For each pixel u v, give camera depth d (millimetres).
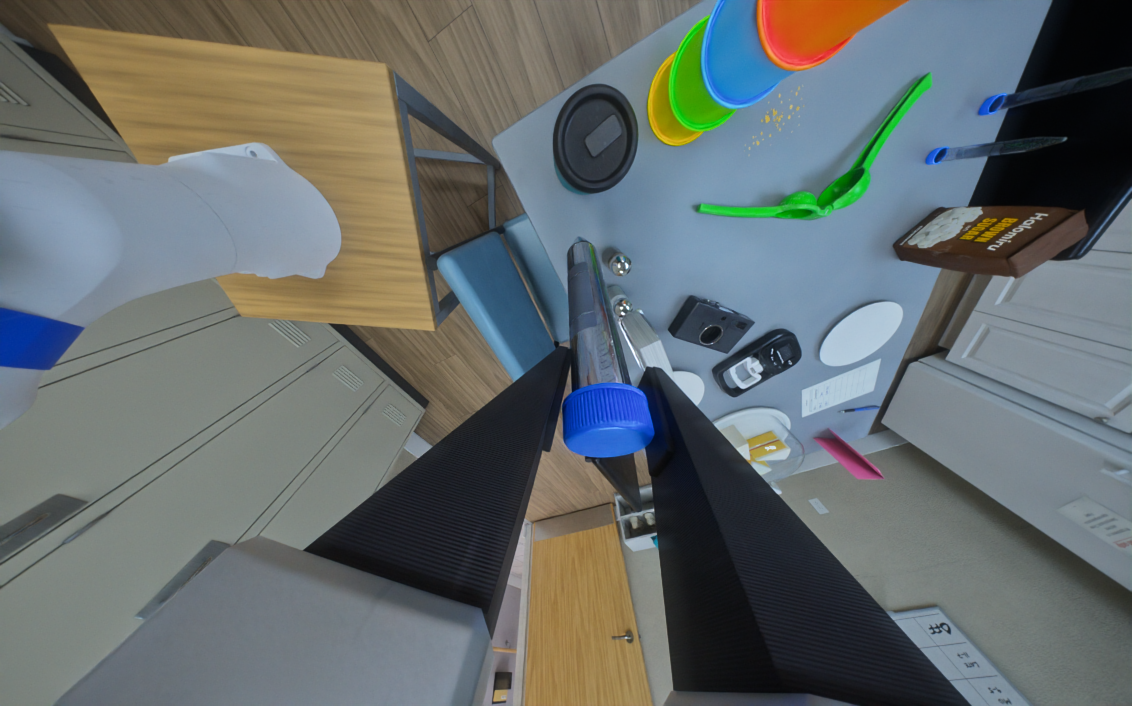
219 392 754
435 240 1058
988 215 336
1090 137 314
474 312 387
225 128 291
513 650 3279
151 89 267
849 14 122
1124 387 880
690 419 53
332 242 361
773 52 156
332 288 415
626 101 194
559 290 731
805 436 763
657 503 51
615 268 360
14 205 146
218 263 241
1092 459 952
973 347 1267
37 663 406
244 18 676
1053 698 996
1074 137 323
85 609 459
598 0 688
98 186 169
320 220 334
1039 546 1282
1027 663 1076
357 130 299
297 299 423
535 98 809
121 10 652
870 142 331
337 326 1227
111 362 595
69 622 442
